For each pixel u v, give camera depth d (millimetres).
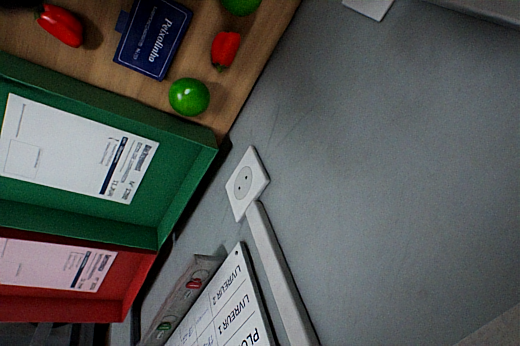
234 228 476
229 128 567
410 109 270
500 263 191
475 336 192
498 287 189
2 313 650
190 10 431
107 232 594
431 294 219
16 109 448
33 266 641
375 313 251
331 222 315
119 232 609
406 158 262
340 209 309
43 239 542
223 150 579
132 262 717
